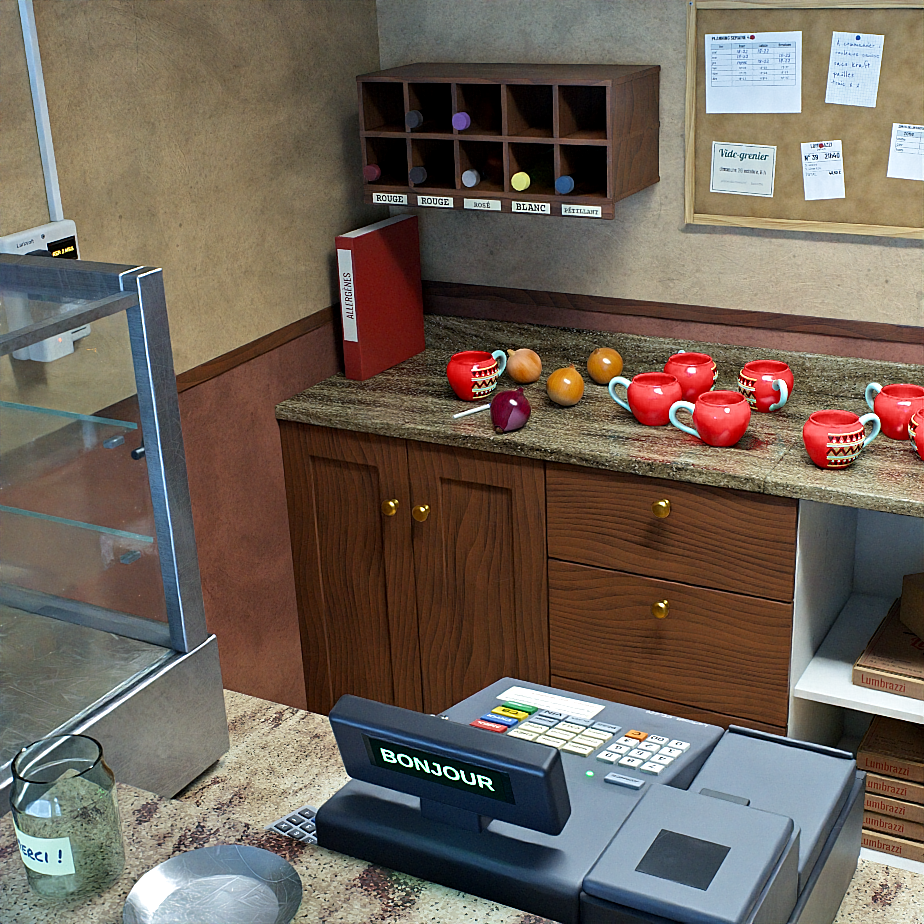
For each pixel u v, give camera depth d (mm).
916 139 2600
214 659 1605
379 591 2997
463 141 2811
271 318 2888
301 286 2966
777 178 2753
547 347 3121
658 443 2635
